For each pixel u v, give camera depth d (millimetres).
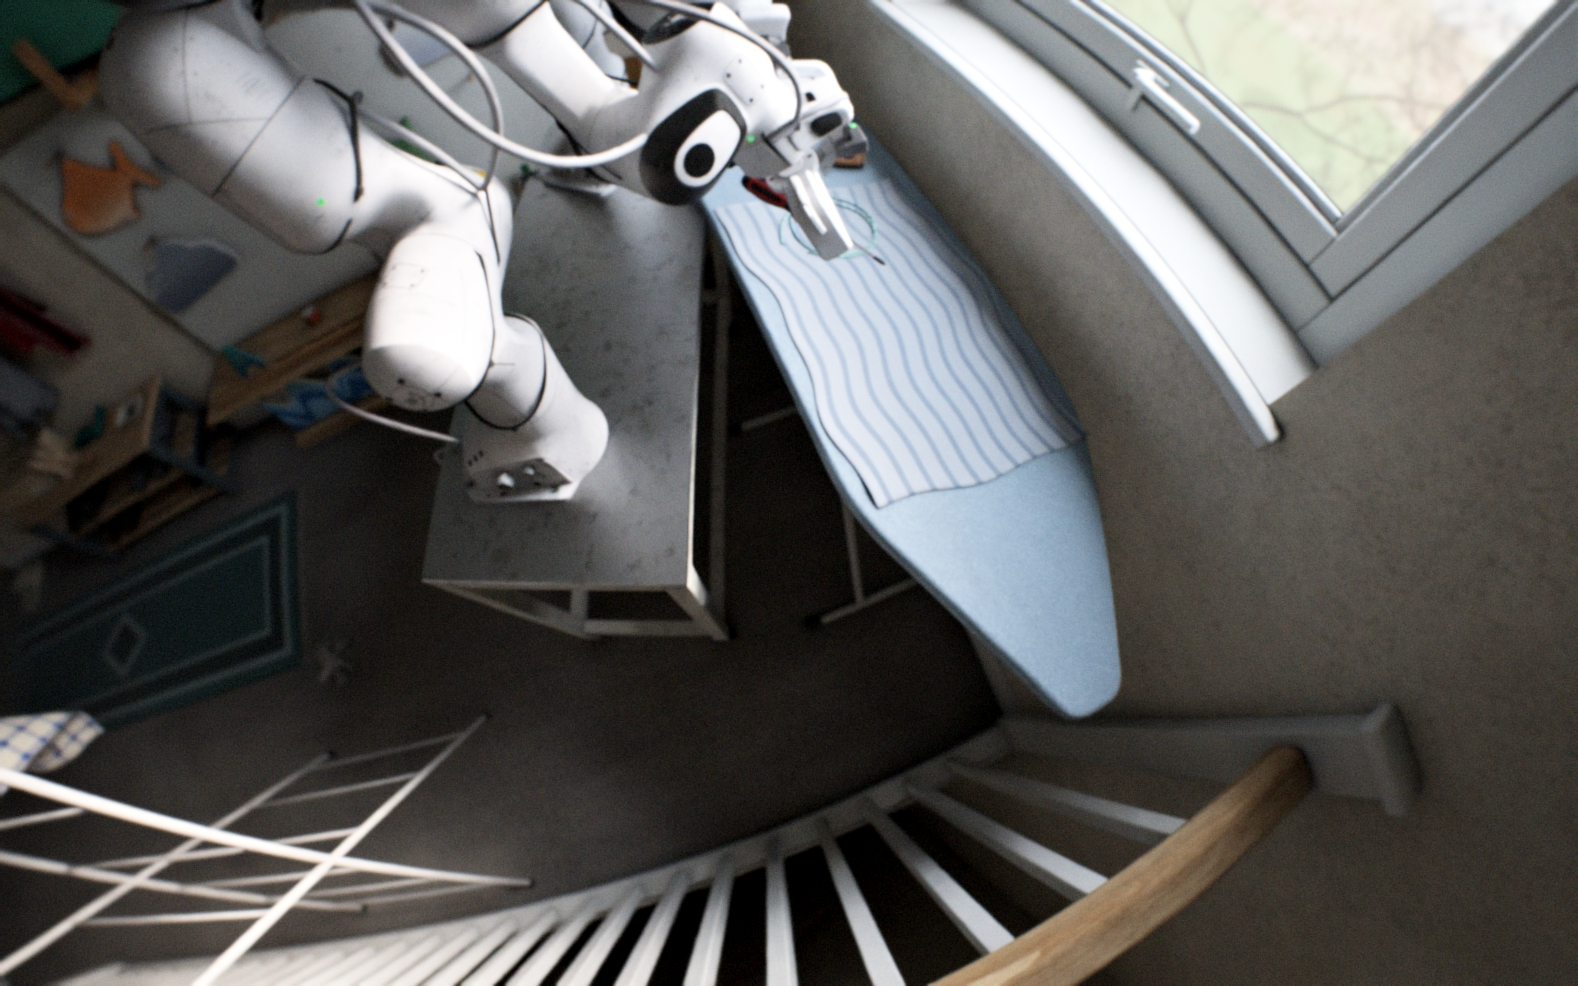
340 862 616
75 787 1060
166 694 1237
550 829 1226
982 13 715
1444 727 296
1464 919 255
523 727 1318
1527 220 165
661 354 770
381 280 343
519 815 1233
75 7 357
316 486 1543
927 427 666
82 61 426
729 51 355
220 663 1299
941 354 707
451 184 358
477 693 1343
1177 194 561
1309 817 469
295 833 1144
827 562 1505
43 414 992
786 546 1518
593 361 765
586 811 1249
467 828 1209
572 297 809
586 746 1310
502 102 1131
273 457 1579
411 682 1340
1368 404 334
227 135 194
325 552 1463
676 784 1286
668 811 1260
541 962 778
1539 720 208
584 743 1313
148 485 1258
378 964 912
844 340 709
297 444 1553
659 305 803
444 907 1121
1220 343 469
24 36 330
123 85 141
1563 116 152
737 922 2604
